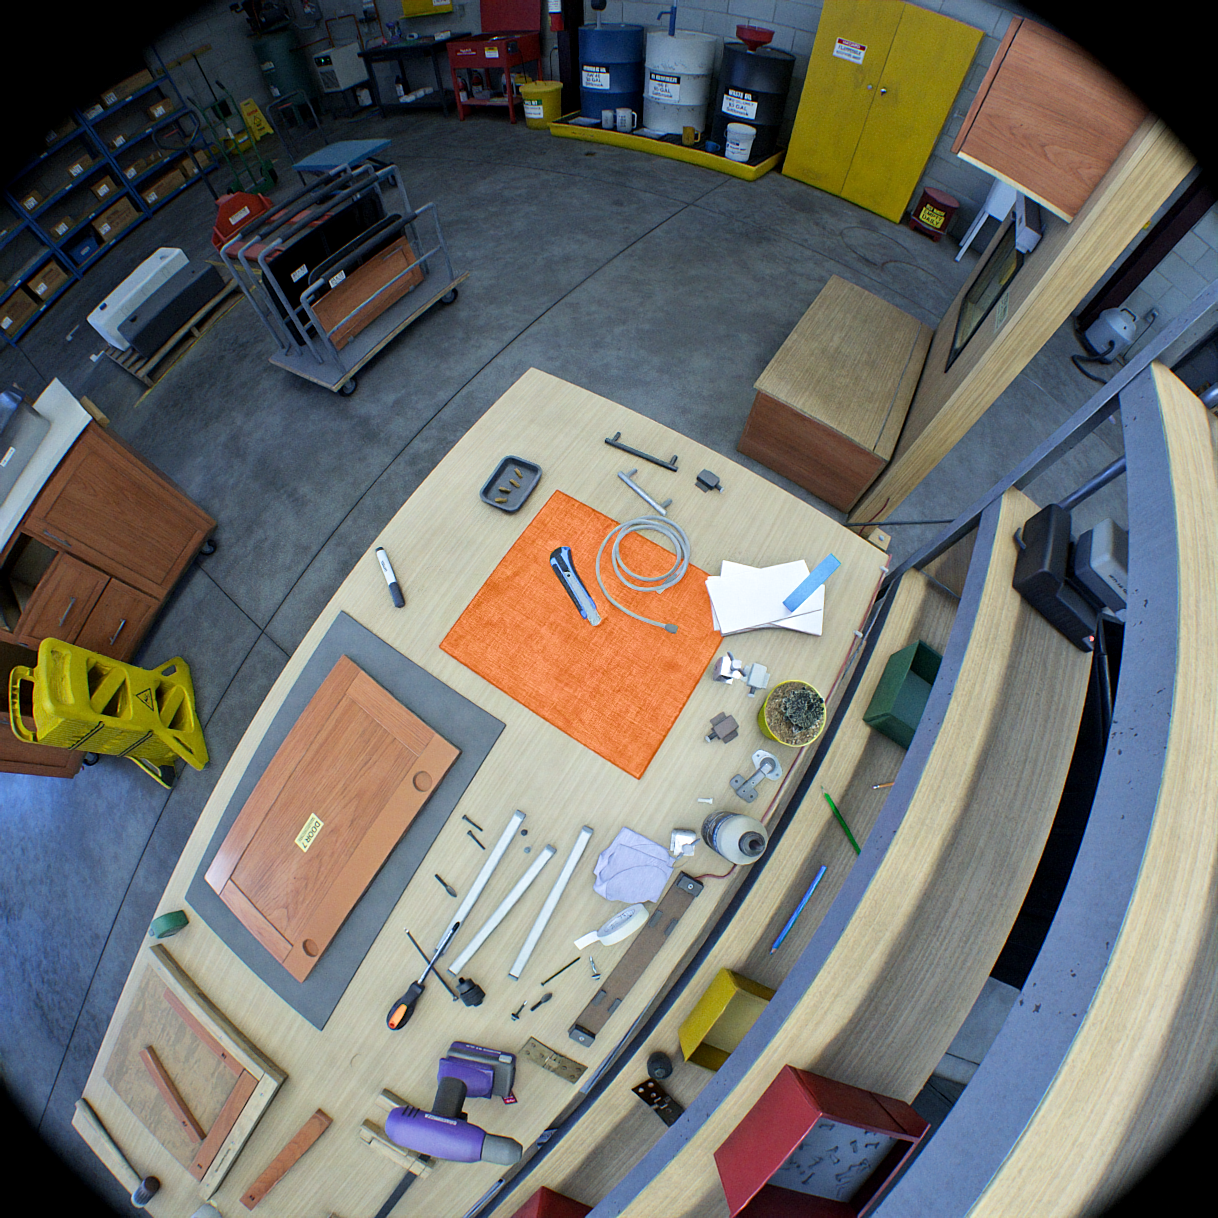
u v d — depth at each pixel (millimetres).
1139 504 272
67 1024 1172
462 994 658
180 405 2180
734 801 784
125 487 1229
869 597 884
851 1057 378
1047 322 742
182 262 2222
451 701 822
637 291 2316
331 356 1975
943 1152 151
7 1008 1128
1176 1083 115
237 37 2650
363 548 1873
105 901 1400
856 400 1622
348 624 859
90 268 3115
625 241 2479
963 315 1373
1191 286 1665
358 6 2506
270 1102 575
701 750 807
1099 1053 130
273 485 1974
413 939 677
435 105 3305
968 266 2655
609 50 2313
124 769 1586
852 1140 322
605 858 751
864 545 915
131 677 1325
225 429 2095
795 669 845
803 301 2337
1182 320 233
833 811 753
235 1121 535
